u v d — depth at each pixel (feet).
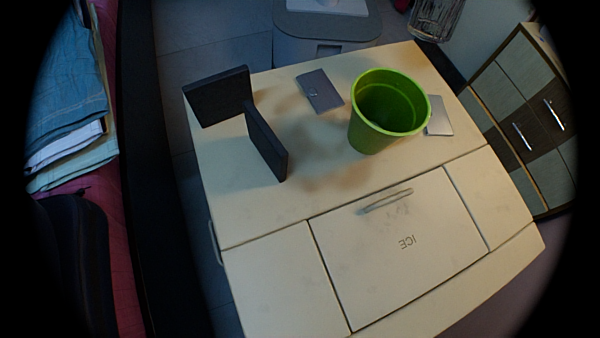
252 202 1.216
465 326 1.631
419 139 1.456
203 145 1.319
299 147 1.364
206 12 4.451
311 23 3.074
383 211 1.257
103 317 0.969
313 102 1.469
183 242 2.530
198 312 2.216
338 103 1.482
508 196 1.351
